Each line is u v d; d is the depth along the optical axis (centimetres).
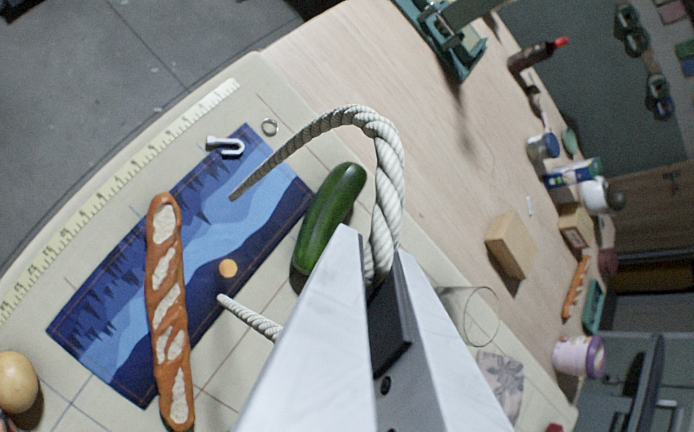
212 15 125.1
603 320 304.4
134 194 30.3
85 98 93.8
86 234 26.9
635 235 238.7
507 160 71.9
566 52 189.7
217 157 35.6
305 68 46.5
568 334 79.0
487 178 66.2
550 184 79.5
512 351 60.0
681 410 126.6
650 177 197.7
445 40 65.2
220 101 37.0
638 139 197.8
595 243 97.9
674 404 135.1
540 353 69.5
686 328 244.3
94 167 94.0
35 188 81.1
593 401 156.4
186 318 29.4
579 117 217.6
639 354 185.9
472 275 59.1
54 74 87.0
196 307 31.8
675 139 177.6
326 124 12.9
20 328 21.3
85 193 27.5
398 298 7.1
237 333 33.9
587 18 164.7
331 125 12.8
